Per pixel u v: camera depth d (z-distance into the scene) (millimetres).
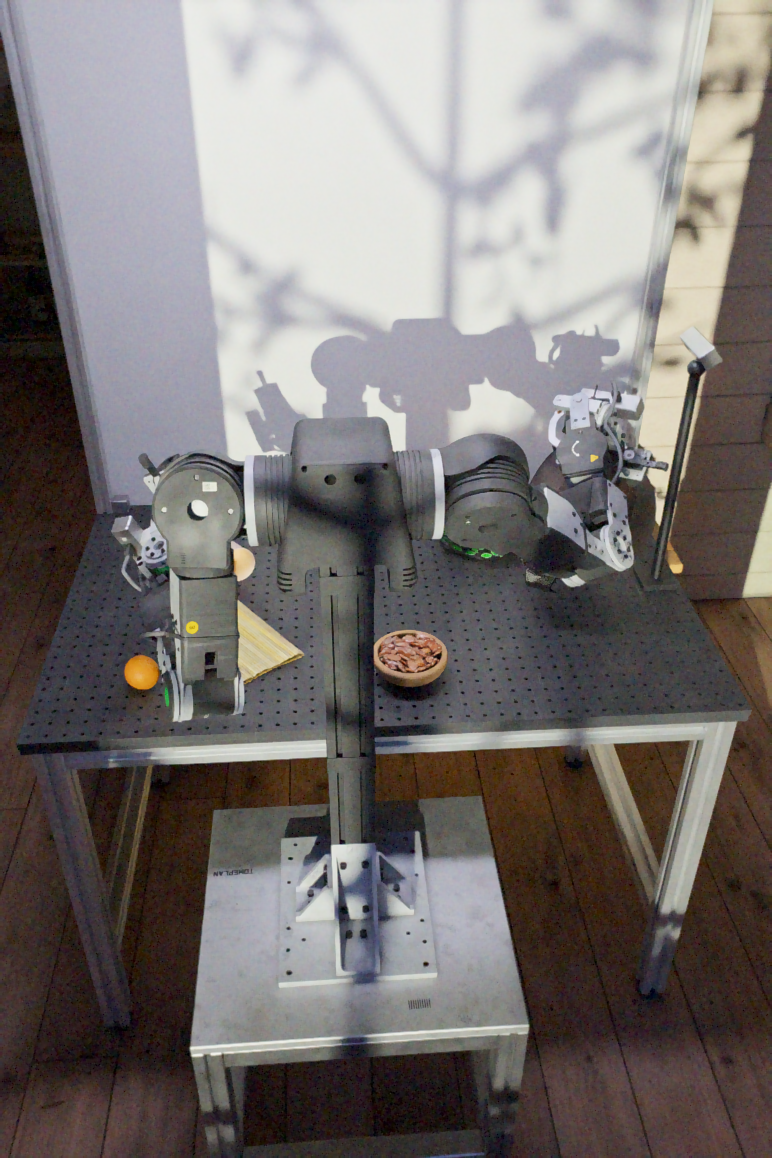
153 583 1683
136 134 1536
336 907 1325
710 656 1513
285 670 1487
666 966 1773
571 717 1398
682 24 1501
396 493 988
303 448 991
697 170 2203
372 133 1556
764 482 2679
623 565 1167
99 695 1440
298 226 1629
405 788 2268
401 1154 1474
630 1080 1706
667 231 1647
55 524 3264
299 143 1557
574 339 1772
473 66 1512
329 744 1215
